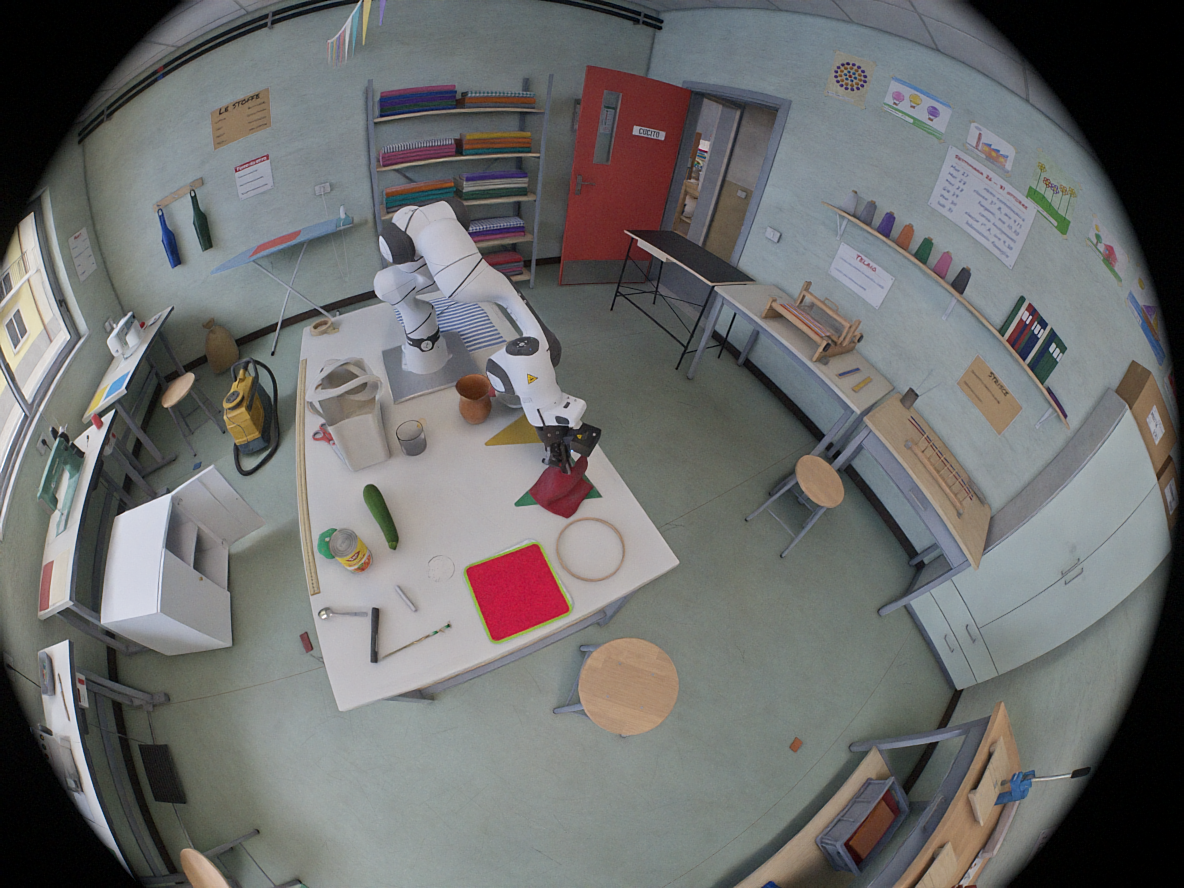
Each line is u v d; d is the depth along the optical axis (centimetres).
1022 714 48.7
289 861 53.7
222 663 102.8
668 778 109.7
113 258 88.9
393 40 117.6
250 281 205.7
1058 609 54.5
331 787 86.5
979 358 113.0
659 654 103.0
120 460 102.3
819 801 96.2
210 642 95.9
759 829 91.4
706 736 121.4
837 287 185.2
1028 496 89.3
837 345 171.8
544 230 323.7
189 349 201.5
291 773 84.2
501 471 101.5
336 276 253.9
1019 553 84.3
